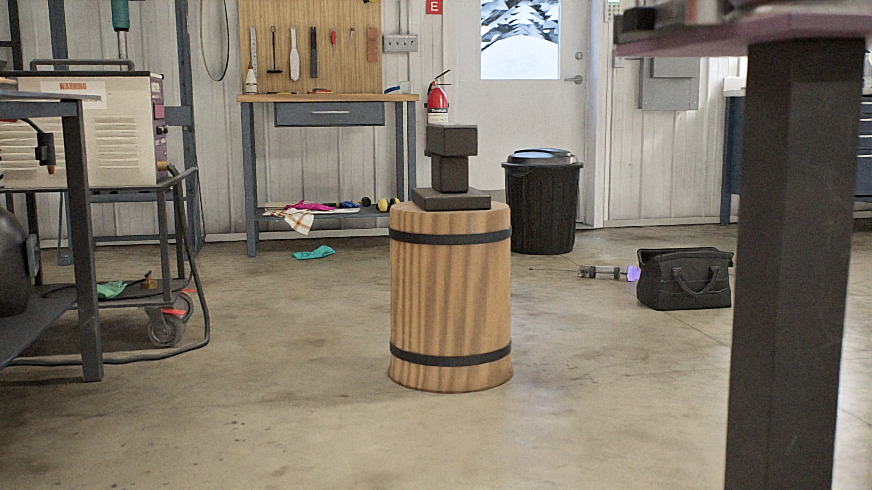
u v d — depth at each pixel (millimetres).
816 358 913
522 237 4483
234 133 4942
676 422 2111
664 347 2762
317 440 2014
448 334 2316
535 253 4470
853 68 863
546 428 2078
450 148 2242
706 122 5482
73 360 2618
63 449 1973
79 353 2745
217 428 2095
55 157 2458
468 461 1889
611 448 1955
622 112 5377
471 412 2191
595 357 2659
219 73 4870
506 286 2401
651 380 2433
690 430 2059
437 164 2372
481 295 2320
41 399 2313
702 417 2143
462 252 2281
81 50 4708
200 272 4078
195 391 2369
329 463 1884
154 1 4737
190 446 1985
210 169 4950
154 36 4769
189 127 4541
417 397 2306
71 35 4686
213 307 3362
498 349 2390
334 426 2102
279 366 2591
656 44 1037
